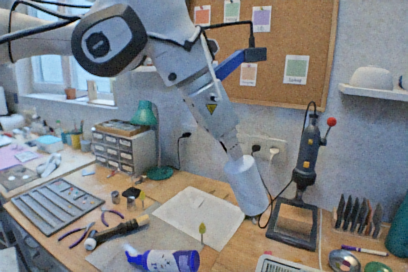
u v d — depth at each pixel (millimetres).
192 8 826
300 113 758
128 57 285
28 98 1708
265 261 477
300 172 586
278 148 827
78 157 1156
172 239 624
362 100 654
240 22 338
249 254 579
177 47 291
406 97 467
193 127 975
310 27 660
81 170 1015
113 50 271
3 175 914
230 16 767
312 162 570
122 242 602
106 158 1029
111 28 260
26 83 1835
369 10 577
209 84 322
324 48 658
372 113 646
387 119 631
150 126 1109
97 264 521
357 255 554
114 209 750
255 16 728
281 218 637
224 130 348
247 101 819
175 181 936
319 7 631
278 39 716
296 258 561
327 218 719
